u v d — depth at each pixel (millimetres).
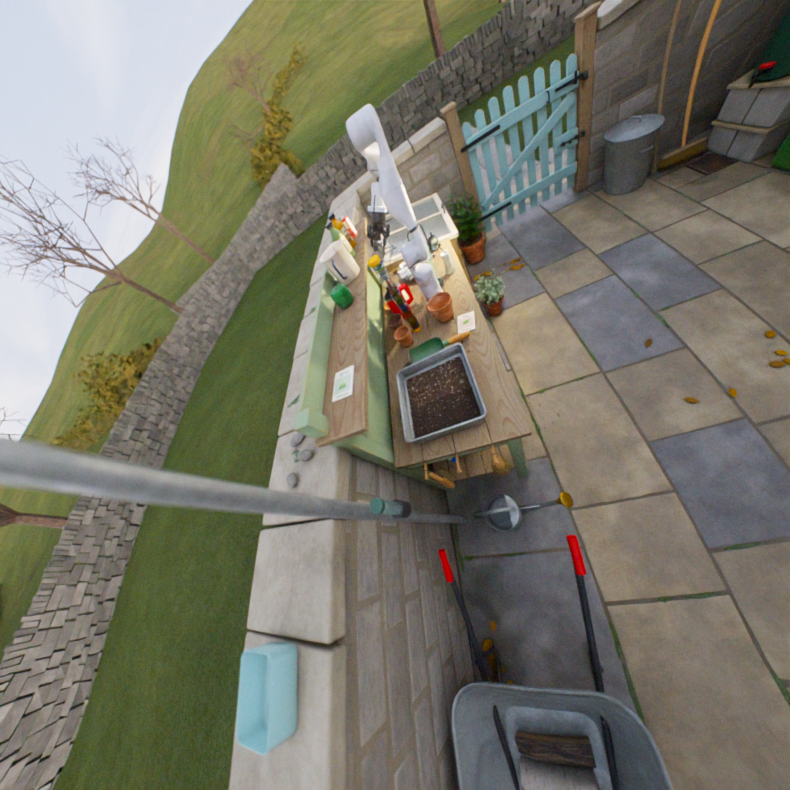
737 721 673
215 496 318
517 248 2223
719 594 825
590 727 678
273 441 3093
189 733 1878
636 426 1217
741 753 646
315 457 741
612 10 1161
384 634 681
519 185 2094
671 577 925
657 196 1668
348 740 461
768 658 693
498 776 691
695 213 1462
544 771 659
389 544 853
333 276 1027
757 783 617
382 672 618
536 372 1632
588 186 2080
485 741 727
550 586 1136
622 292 1534
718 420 1037
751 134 1307
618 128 1561
